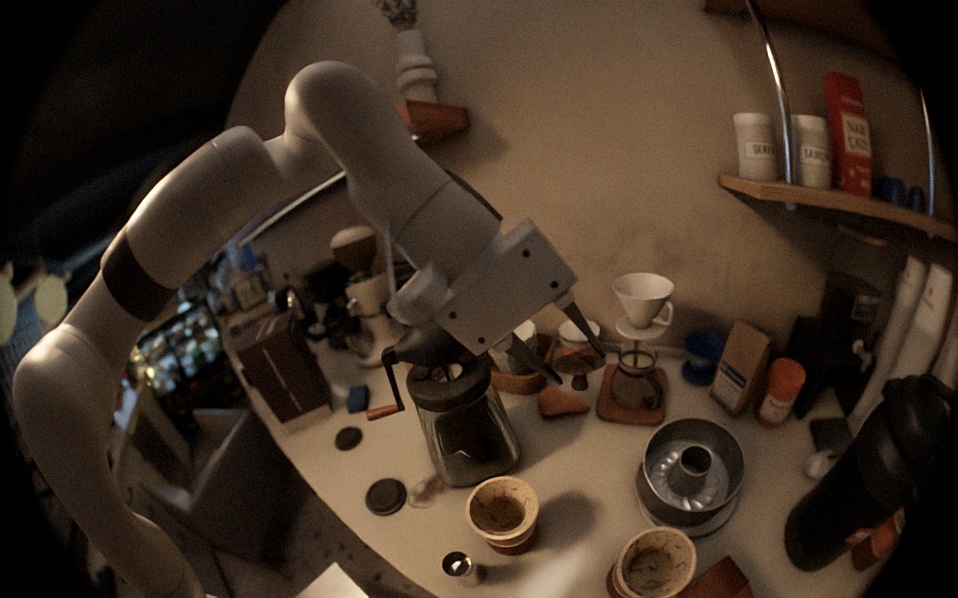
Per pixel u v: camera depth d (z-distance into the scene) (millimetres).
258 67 1073
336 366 976
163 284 101
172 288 111
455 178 214
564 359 266
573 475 434
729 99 319
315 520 1086
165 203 84
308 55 826
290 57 888
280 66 955
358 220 1096
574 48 444
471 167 729
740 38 221
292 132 153
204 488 560
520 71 533
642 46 366
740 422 379
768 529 163
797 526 113
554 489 417
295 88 127
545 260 202
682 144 432
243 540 590
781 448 270
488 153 685
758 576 106
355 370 928
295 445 602
